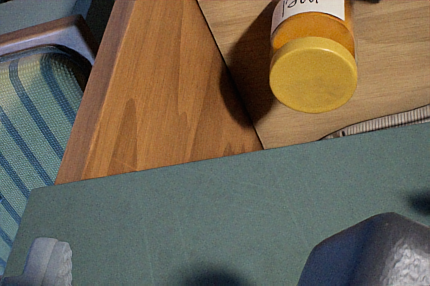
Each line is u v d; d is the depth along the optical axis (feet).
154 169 1.260
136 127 1.663
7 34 2.312
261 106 2.407
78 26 2.214
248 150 2.390
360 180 1.094
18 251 1.240
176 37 1.972
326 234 1.050
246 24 2.193
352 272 0.246
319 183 1.117
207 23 2.221
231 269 1.067
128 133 1.622
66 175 1.430
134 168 1.621
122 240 1.177
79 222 1.237
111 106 1.568
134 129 1.652
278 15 2.018
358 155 1.127
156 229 1.168
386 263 0.242
